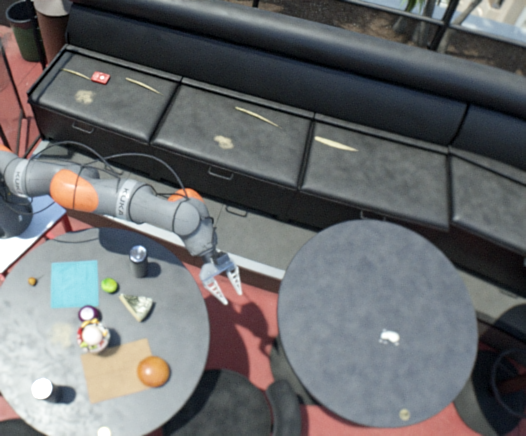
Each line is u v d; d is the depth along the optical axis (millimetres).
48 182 1466
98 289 1477
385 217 1893
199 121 2342
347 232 1604
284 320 1360
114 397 1181
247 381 1403
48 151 2787
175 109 2411
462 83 1927
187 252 2318
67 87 2555
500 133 1940
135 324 1376
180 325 1370
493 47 2956
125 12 2566
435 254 1484
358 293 1407
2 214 1661
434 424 1596
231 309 2203
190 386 1207
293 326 1340
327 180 2017
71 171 1395
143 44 2612
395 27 3121
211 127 2305
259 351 2012
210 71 2501
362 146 2156
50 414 1136
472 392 1659
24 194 1455
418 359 1191
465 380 1105
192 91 2510
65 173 1384
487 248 1791
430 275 1421
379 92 2161
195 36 2483
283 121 2315
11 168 1482
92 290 1473
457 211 1816
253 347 2031
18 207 1730
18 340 1323
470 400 1632
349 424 1671
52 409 1149
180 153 2216
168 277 1510
